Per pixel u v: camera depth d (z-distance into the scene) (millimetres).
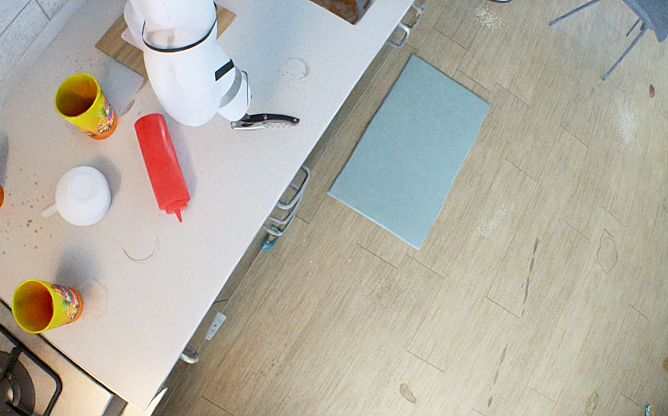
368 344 1580
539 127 1847
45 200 686
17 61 674
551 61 1931
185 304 693
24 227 672
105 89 735
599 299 1747
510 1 1964
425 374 1588
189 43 424
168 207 673
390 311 1612
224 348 1509
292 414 1499
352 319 1589
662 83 2062
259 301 1555
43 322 598
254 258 1399
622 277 1785
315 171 1665
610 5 2105
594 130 1898
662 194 1910
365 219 1660
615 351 1717
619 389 1690
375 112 1742
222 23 777
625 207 1852
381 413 1541
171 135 737
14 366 655
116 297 678
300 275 1591
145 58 436
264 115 753
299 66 792
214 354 1500
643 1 1527
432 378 1589
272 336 1540
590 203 1821
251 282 1563
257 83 775
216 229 721
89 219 653
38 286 592
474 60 1858
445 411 1573
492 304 1671
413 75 1792
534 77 1894
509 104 1843
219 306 1184
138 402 653
